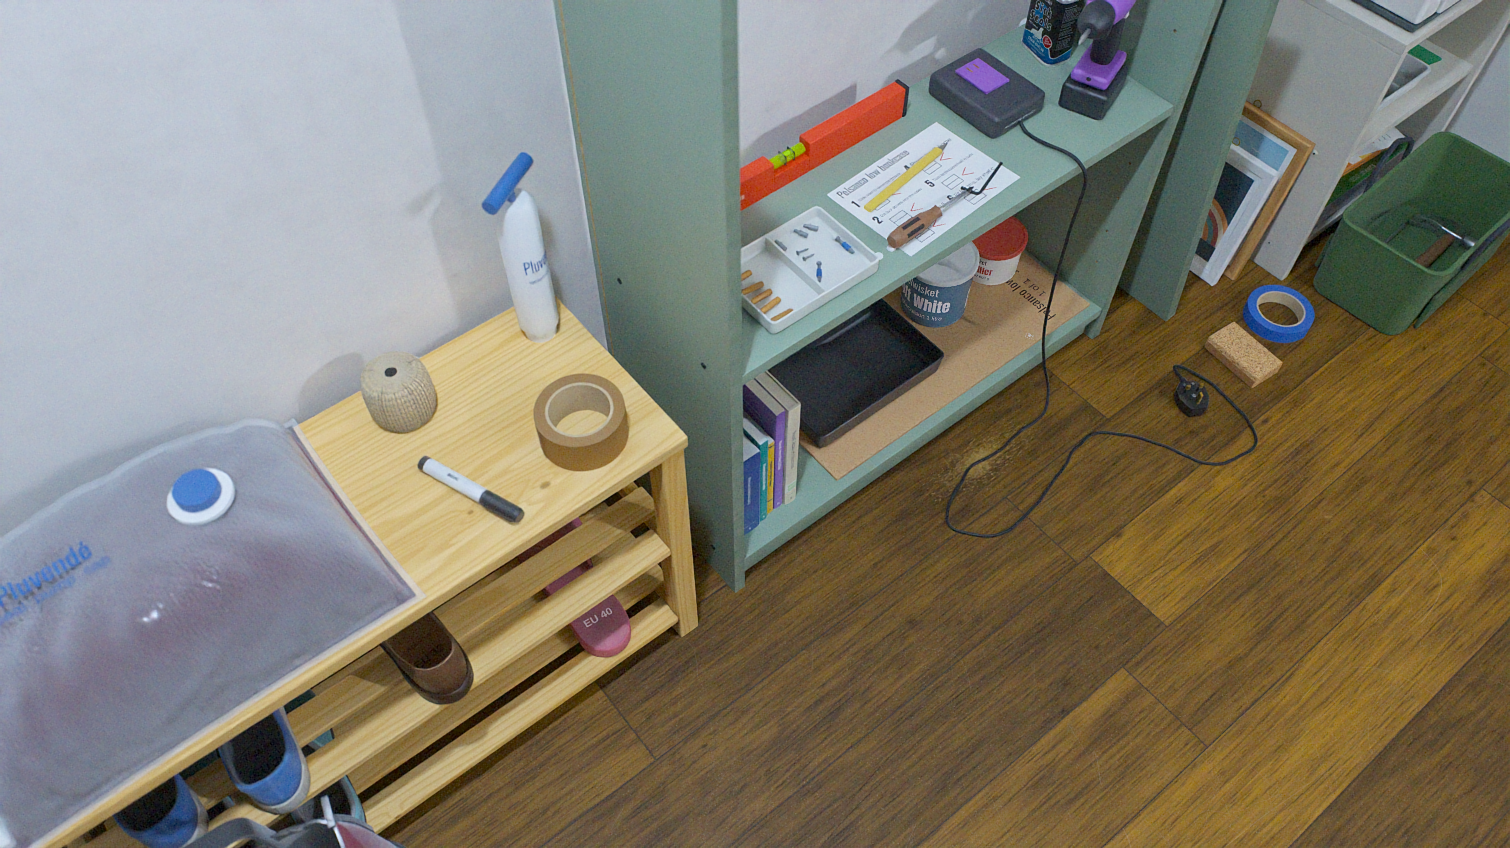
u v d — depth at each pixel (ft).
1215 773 5.215
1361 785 5.185
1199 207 5.929
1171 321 6.750
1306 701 5.412
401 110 3.869
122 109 3.270
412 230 4.236
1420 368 6.553
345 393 4.557
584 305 5.150
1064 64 5.516
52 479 3.934
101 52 3.134
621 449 4.294
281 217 3.840
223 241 3.758
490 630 5.363
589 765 5.231
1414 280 6.319
